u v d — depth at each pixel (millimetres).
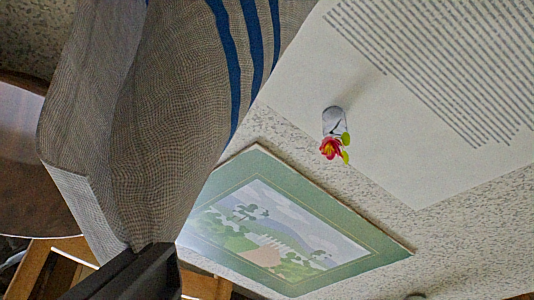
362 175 496
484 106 417
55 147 113
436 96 410
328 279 667
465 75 392
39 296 1736
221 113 147
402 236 583
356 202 533
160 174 127
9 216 480
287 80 401
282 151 471
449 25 357
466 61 381
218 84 149
